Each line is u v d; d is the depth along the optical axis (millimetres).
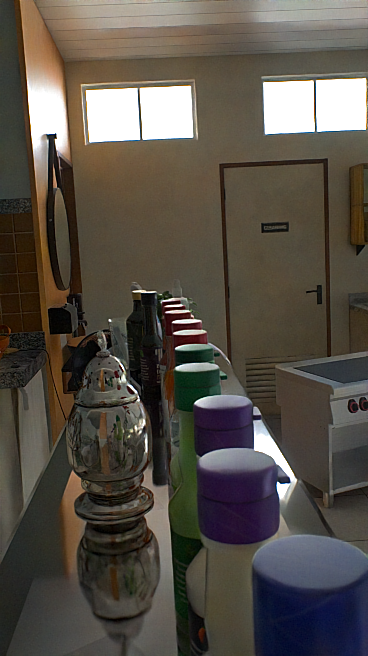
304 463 3498
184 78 4697
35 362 3016
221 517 212
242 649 218
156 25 3958
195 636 309
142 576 472
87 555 509
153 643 393
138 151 4758
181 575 391
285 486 637
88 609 433
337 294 4997
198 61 4684
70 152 4683
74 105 4686
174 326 615
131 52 4494
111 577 473
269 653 146
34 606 441
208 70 4697
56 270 3506
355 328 4881
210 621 224
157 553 506
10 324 3299
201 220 4858
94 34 4065
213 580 221
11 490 2875
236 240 4894
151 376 1034
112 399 565
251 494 210
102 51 4434
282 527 539
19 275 3264
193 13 3782
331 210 4897
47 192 3539
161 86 4764
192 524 380
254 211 4868
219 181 4821
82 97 4734
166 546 517
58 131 4119
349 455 3800
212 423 291
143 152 4761
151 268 4893
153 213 4832
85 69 4653
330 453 3271
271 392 5093
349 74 4804
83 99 4750
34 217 3220
